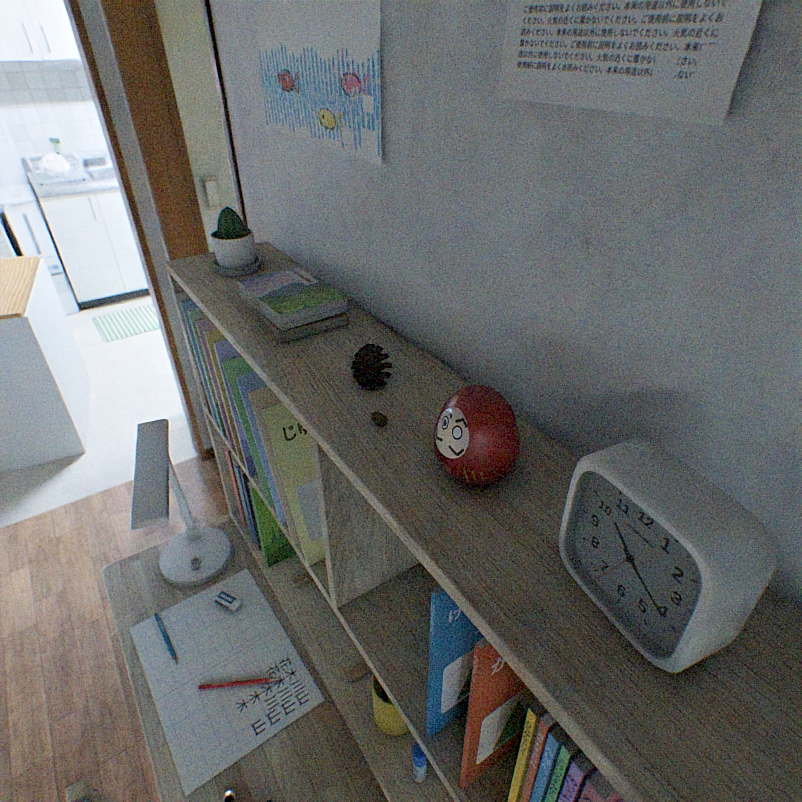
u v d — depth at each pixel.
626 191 0.451
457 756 0.643
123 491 2.604
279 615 1.203
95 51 1.814
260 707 1.041
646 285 0.463
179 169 2.008
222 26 1.022
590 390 0.552
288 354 0.759
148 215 2.118
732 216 0.391
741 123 0.369
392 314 0.837
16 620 2.058
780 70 0.343
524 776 0.483
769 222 0.373
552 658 0.396
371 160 0.737
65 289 4.071
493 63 0.524
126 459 2.793
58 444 2.761
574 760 0.400
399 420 0.631
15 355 2.472
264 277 0.873
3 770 1.656
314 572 0.855
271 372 0.721
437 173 0.642
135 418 3.080
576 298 0.529
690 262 0.426
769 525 0.442
